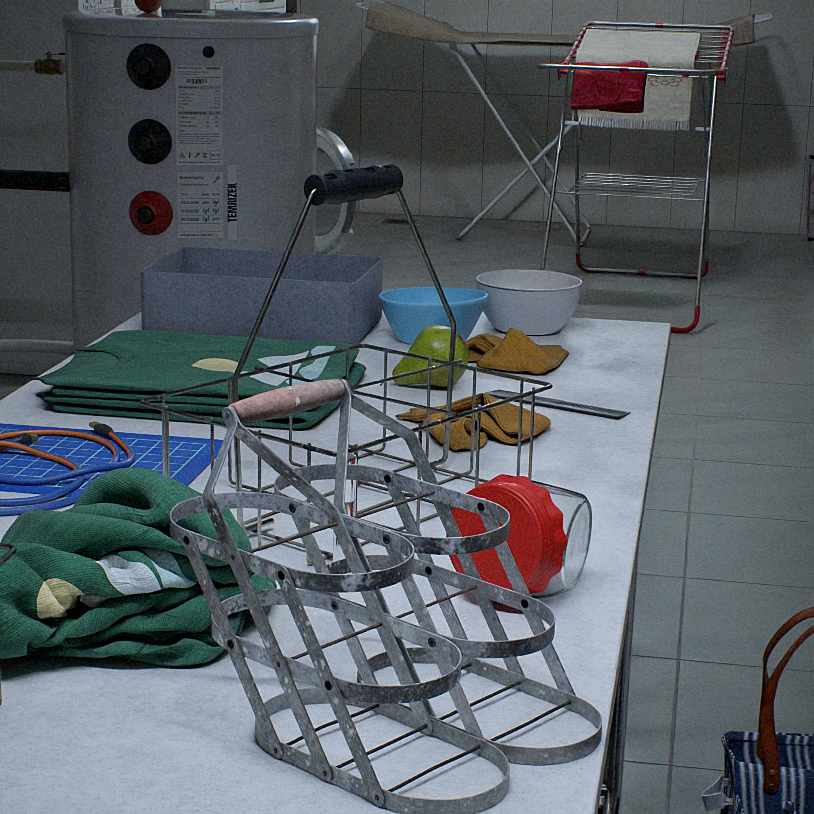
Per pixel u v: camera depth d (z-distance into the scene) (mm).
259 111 3917
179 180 3897
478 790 1136
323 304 2314
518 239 7920
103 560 1329
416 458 1317
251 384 1999
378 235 7937
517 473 1765
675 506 4251
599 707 1263
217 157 3897
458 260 7378
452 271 7135
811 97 8055
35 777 1140
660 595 3673
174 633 1322
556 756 1173
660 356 2326
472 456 1798
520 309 2390
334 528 1238
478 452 1645
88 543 1326
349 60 8392
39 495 1677
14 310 5284
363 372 2158
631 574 1532
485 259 7415
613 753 2580
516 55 8245
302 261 2507
